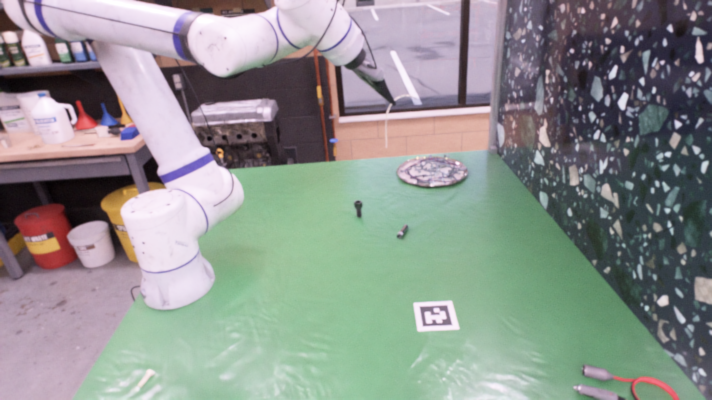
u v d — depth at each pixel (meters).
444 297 1.154
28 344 2.389
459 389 0.902
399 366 0.964
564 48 1.294
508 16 1.722
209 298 1.216
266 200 1.728
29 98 2.680
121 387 0.965
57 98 3.003
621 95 1.037
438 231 1.442
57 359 2.277
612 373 0.911
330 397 0.906
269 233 1.504
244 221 1.590
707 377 0.837
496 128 1.963
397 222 1.510
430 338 1.030
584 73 1.194
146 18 0.871
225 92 3.000
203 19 0.838
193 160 1.228
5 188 3.307
